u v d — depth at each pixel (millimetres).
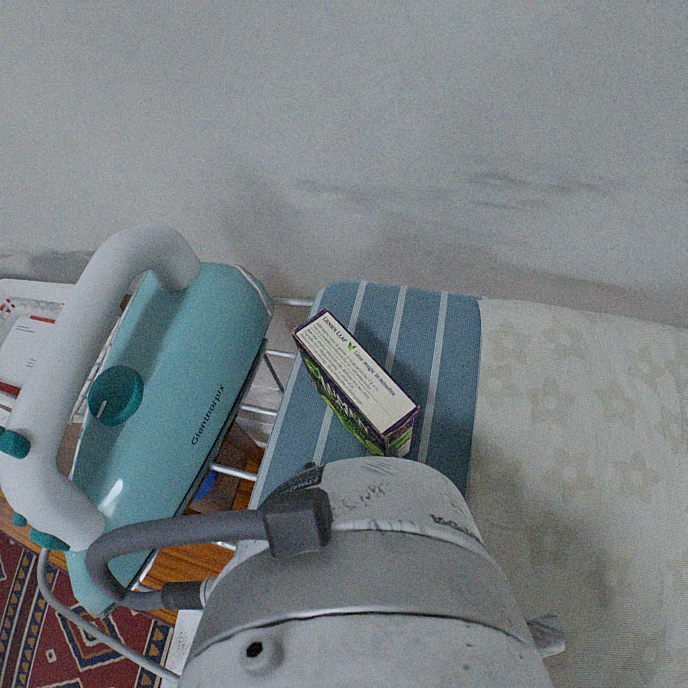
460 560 69
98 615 223
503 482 243
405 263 398
